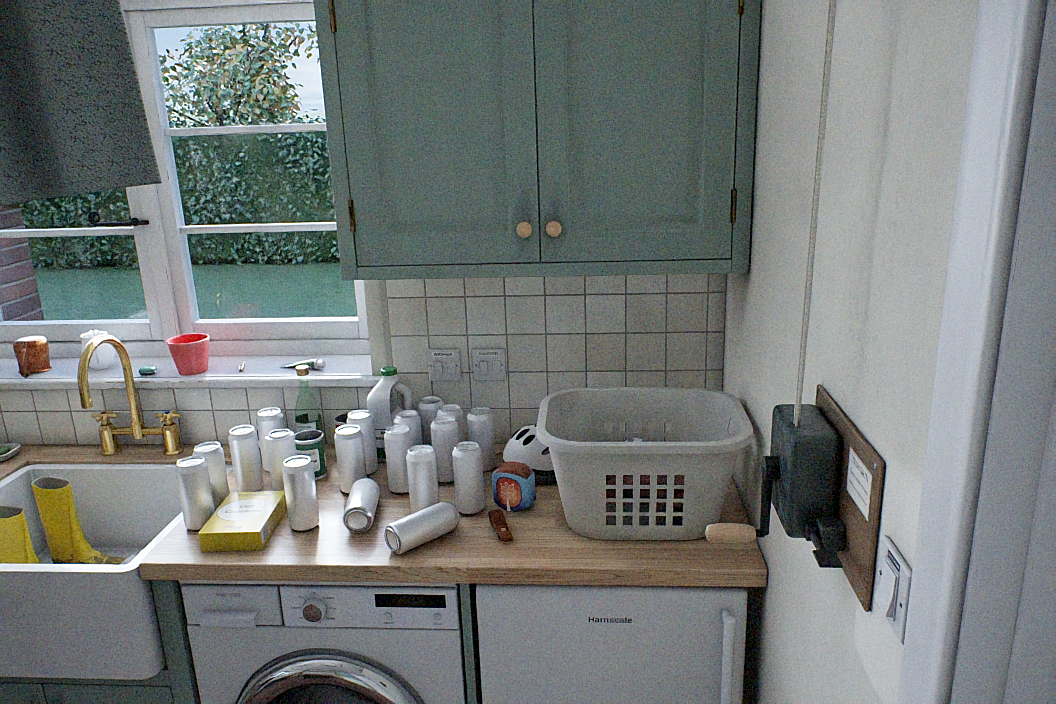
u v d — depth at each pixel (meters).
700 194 1.691
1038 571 0.703
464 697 1.759
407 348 2.140
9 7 0.871
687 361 2.094
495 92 1.664
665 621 1.639
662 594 1.622
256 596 1.715
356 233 1.763
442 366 2.137
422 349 2.138
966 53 0.719
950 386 0.722
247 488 1.952
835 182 1.113
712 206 1.691
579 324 2.086
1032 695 0.739
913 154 0.841
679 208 1.700
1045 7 0.592
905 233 0.865
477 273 1.769
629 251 1.731
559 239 1.734
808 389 1.266
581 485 1.644
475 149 1.695
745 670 1.837
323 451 2.029
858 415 1.026
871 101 0.965
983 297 0.664
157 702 1.811
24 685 1.825
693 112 1.646
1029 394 0.670
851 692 1.068
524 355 2.122
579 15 1.607
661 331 2.076
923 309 0.820
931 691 0.776
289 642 1.748
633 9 1.595
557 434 1.843
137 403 2.193
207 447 1.853
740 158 1.659
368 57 1.657
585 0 1.596
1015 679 0.735
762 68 1.580
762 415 1.617
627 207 1.707
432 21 1.628
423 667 1.741
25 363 2.274
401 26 1.635
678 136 1.658
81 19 0.863
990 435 0.683
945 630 0.748
